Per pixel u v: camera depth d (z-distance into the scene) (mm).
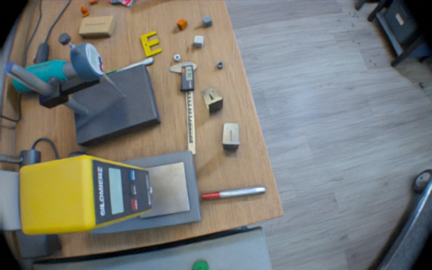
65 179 169
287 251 1230
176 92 509
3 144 456
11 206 159
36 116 513
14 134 501
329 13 1602
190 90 501
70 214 162
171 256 464
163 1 577
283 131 1396
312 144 1369
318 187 1306
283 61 1512
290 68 1498
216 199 450
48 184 168
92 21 544
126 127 453
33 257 384
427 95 1413
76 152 451
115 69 532
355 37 1543
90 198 168
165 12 567
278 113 1425
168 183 426
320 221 1259
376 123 1382
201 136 482
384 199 1266
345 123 1391
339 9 1610
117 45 549
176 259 462
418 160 1308
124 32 558
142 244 434
